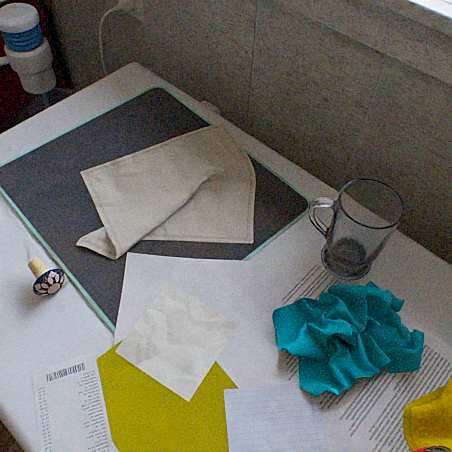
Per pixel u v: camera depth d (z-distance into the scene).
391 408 0.541
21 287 0.629
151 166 0.759
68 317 0.604
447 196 0.709
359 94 0.713
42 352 0.576
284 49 0.766
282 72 0.799
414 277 0.647
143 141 0.795
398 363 0.561
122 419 0.529
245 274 0.642
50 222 0.690
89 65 1.301
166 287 0.626
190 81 1.005
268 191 0.732
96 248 0.656
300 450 0.513
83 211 0.703
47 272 0.592
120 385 0.551
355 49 0.671
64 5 1.201
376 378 0.561
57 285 0.605
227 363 0.569
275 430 0.524
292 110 0.836
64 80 1.489
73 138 0.797
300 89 0.793
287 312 0.609
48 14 1.295
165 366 0.565
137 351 0.574
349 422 0.531
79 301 0.618
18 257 0.657
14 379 0.556
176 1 0.885
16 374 0.559
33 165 0.758
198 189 0.730
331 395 0.549
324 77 0.741
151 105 0.851
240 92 0.909
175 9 0.900
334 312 0.585
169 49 0.991
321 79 0.748
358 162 0.797
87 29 1.190
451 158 0.665
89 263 0.649
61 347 0.580
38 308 0.611
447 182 0.694
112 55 1.178
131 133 0.806
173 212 0.691
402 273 0.650
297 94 0.805
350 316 0.572
